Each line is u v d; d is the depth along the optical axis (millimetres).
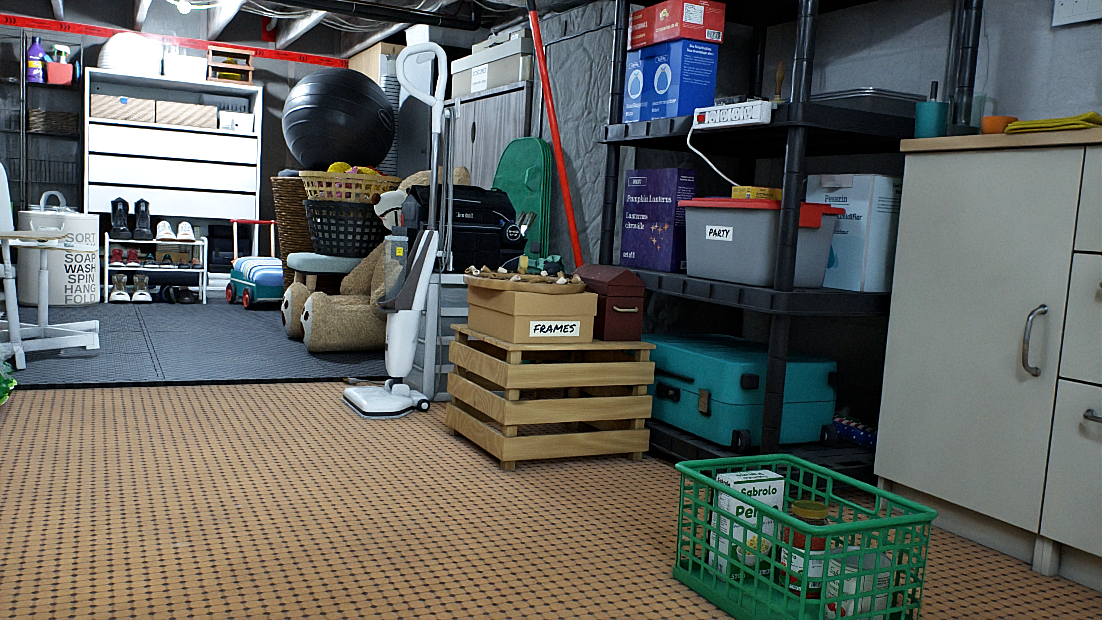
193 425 2632
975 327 1974
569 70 3530
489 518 1986
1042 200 1837
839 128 2087
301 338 4310
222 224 6352
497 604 1552
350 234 4491
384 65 5840
